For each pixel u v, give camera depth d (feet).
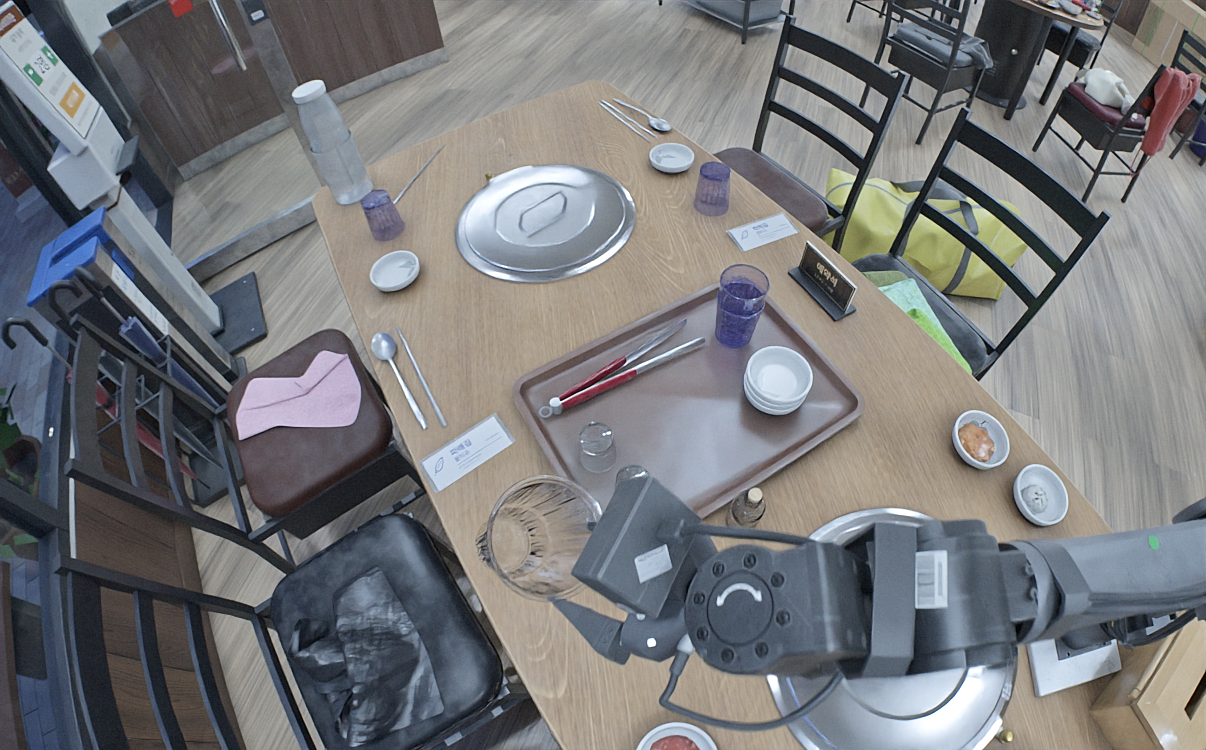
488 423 2.470
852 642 0.648
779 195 4.629
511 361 2.683
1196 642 1.318
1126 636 1.283
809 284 2.833
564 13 11.036
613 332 2.653
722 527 0.839
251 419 3.622
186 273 5.552
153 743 2.666
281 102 5.723
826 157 7.396
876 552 0.750
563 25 10.591
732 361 2.598
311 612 2.873
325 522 3.815
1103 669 1.609
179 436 4.282
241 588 4.411
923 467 2.241
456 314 2.875
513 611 2.030
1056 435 4.762
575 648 1.943
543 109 4.017
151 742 2.653
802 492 2.226
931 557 0.727
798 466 2.292
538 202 3.132
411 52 9.385
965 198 5.156
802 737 1.687
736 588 0.745
